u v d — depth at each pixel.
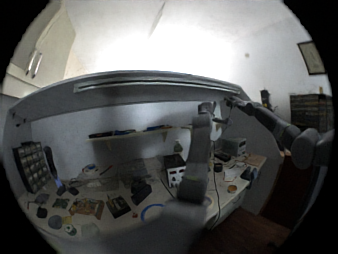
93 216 0.241
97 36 0.894
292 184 0.217
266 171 0.511
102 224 0.213
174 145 0.835
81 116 0.555
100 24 0.690
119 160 0.669
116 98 0.570
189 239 0.055
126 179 0.621
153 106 0.761
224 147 0.865
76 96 0.399
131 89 0.524
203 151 0.238
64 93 0.328
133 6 0.574
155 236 0.055
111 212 0.273
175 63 2.313
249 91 1.305
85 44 0.933
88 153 0.576
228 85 0.674
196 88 0.666
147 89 0.565
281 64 0.580
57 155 0.453
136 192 0.414
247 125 0.734
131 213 0.302
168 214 0.132
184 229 0.074
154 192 0.482
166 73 0.457
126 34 1.077
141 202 0.398
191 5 0.611
